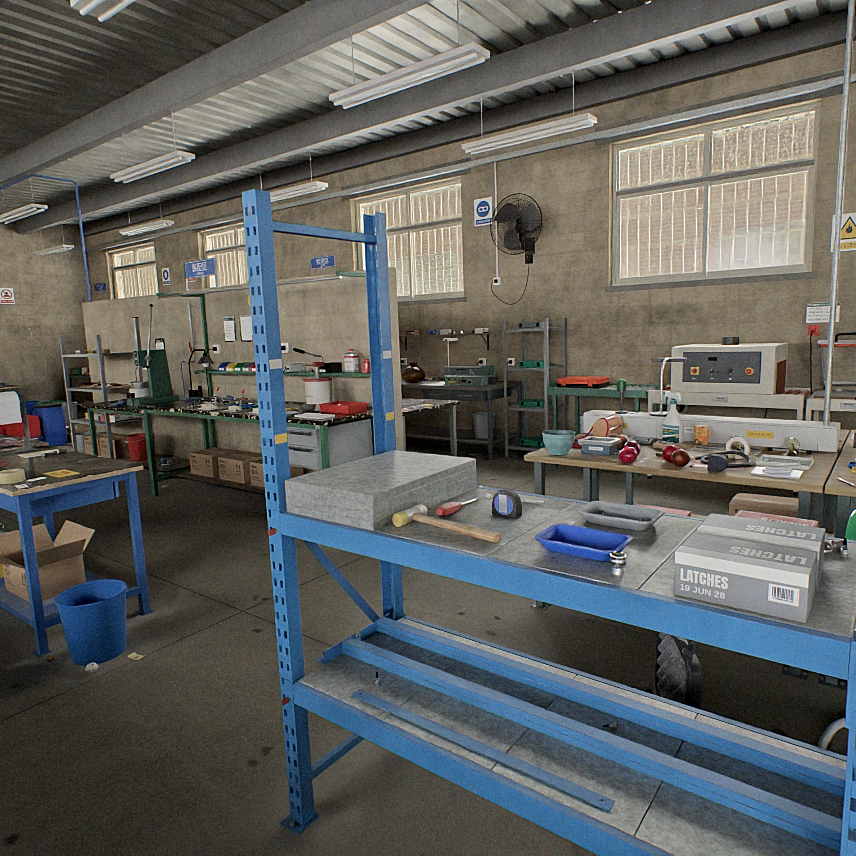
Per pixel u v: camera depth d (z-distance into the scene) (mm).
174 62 5400
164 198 10631
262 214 1584
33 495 2829
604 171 6304
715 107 5572
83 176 9018
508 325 7220
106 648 2807
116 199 9627
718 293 5828
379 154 7874
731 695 2395
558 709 1597
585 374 6736
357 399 4982
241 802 1940
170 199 10724
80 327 12951
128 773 2089
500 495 1559
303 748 1815
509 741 1481
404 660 1785
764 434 3063
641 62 5851
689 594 1077
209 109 6547
